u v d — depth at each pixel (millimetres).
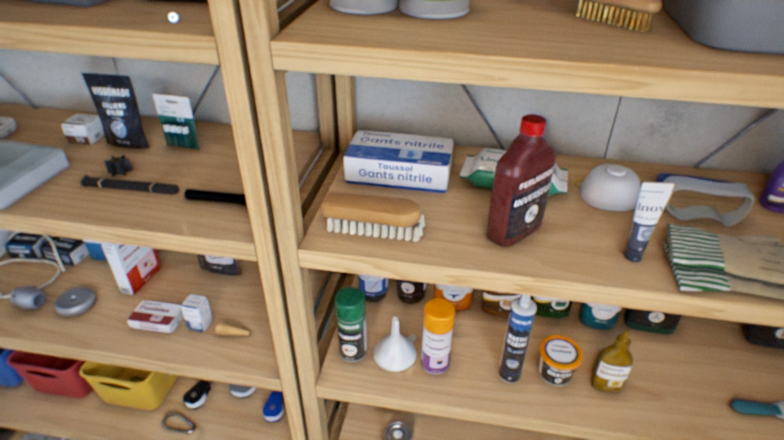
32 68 1346
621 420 1087
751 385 1162
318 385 1145
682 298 842
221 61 736
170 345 1228
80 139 1210
